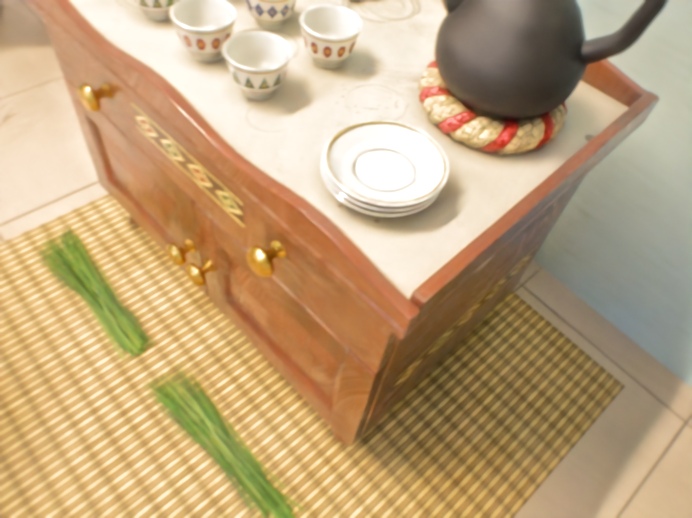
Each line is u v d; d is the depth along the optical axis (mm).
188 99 549
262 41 557
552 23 468
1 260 924
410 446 808
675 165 763
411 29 671
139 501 726
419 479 781
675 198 786
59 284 908
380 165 496
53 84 1213
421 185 480
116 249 962
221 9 585
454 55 500
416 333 550
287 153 517
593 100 622
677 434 872
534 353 925
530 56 474
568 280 1013
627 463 833
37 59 1258
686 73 696
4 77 1209
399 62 626
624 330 971
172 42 603
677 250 822
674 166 765
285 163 509
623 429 865
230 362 857
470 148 550
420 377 760
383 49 639
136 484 738
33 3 630
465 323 747
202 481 749
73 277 905
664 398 906
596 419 869
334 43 565
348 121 555
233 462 751
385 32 661
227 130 528
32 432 764
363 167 492
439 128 563
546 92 490
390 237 469
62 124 1141
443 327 641
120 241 973
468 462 803
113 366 833
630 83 609
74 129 1135
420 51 644
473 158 541
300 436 800
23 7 1374
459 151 545
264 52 564
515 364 909
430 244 469
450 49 503
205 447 760
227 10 580
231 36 579
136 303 902
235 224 595
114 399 804
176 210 737
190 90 558
